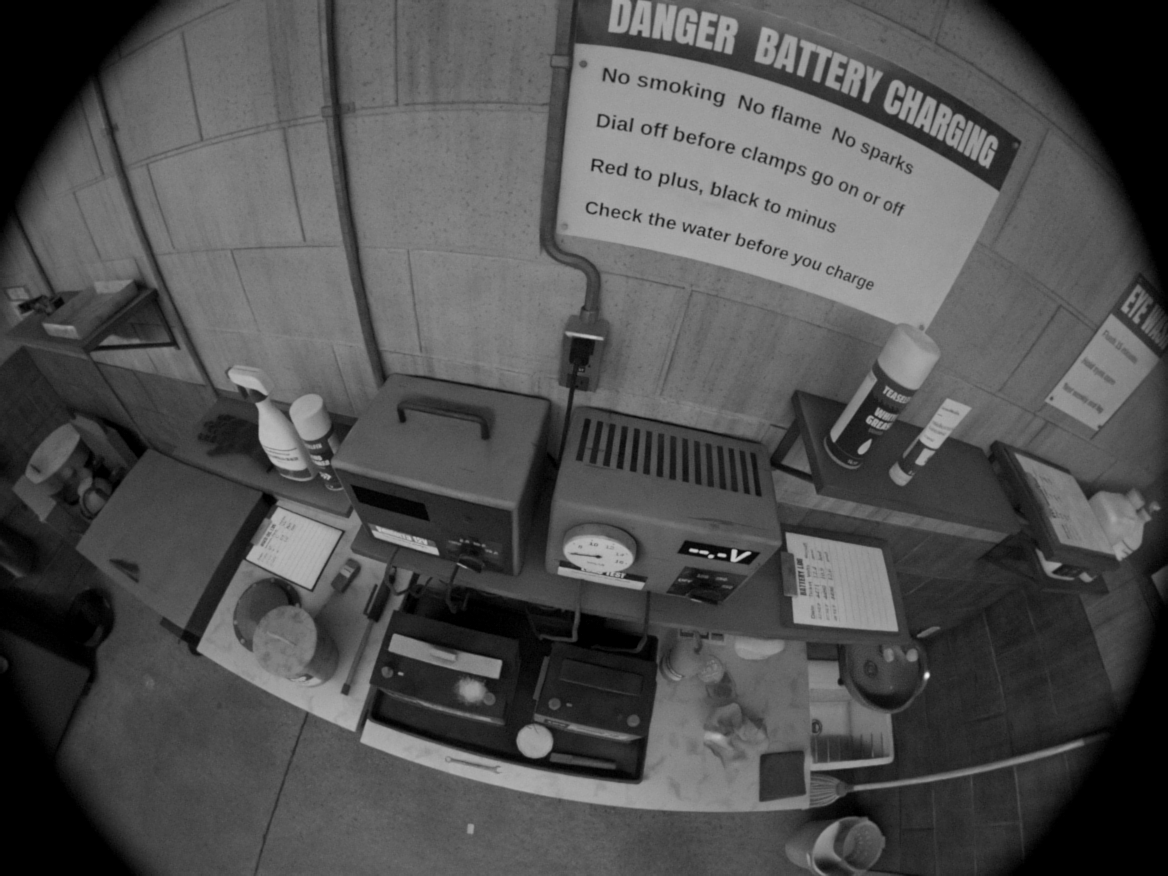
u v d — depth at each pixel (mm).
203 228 531
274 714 1390
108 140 358
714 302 537
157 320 719
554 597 703
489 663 814
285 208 504
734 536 553
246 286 624
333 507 726
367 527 688
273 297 639
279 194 486
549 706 772
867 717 1463
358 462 566
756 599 728
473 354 677
